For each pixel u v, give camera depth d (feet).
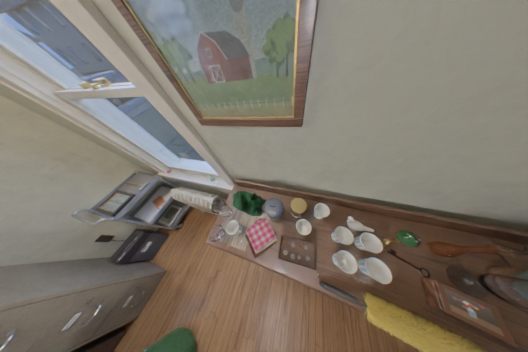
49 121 3.372
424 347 1.298
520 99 0.810
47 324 2.759
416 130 1.061
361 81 0.891
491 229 1.631
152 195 5.381
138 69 1.250
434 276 1.645
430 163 1.279
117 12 1.007
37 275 3.103
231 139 1.850
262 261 2.032
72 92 2.280
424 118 0.980
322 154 1.570
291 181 2.411
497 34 0.658
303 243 2.063
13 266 3.227
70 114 2.669
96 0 0.995
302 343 3.296
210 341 3.615
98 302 3.322
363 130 1.172
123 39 1.149
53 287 2.876
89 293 3.150
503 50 0.689
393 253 1.803
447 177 1.365
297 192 2.359
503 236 1.681
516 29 0.643
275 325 3.539
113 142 3.317
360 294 1.645
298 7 0.683
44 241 3.583
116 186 4.554
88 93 2.163
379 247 1.687
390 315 1.398
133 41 1.134
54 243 3.711
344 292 1.619
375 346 3.114
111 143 3.390
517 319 1.427
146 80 1.318
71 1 1.004
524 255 1.664
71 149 3.675
